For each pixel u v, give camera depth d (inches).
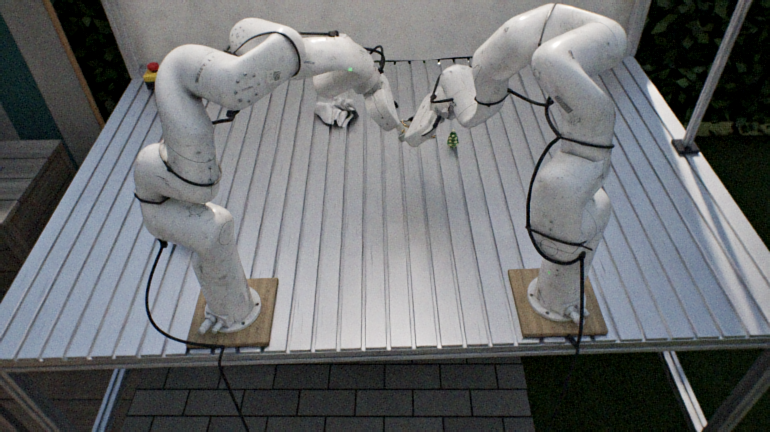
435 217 58.14
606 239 54.87
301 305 50.71
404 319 49.12
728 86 100.50
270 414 76.43
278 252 56.19
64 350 48.38
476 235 56.03
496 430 73.44
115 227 59.17
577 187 36.16
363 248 56.07
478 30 79.23
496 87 44.33
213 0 75.77
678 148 63.81
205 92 36.27
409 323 48.80
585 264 43.65
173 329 49.43
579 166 36.78
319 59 43.59
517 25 38.49
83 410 78.06
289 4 76.01
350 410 76.35
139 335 49.13
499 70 41.53
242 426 75.37
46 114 96.74
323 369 81.06
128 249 56.75
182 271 54.30
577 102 34.86
